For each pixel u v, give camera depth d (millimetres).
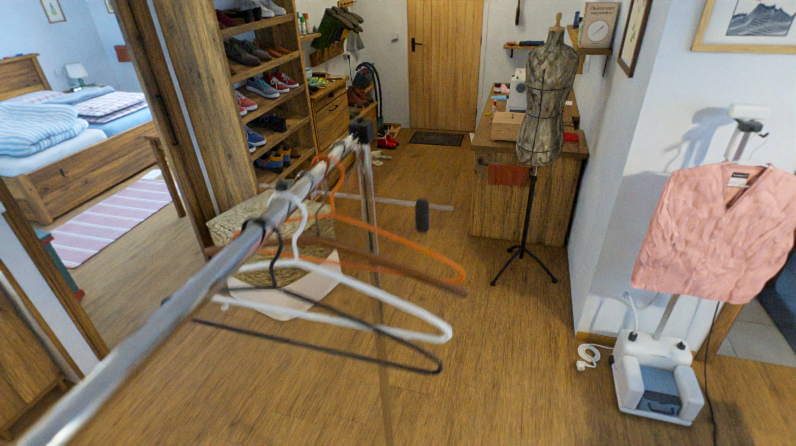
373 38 4757
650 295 1989
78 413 253
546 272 2742
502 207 2939
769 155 1520
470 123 4967
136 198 3898
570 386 2009
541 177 2733
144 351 296
